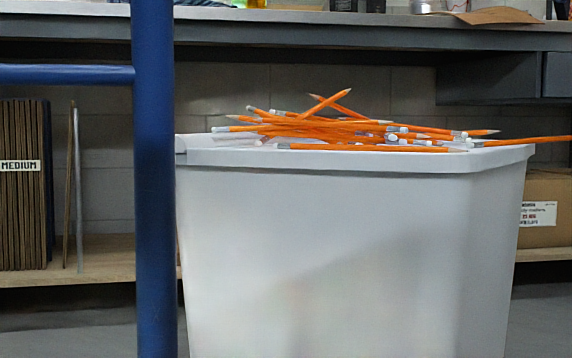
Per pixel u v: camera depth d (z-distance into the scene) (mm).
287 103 2465
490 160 645
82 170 2331
